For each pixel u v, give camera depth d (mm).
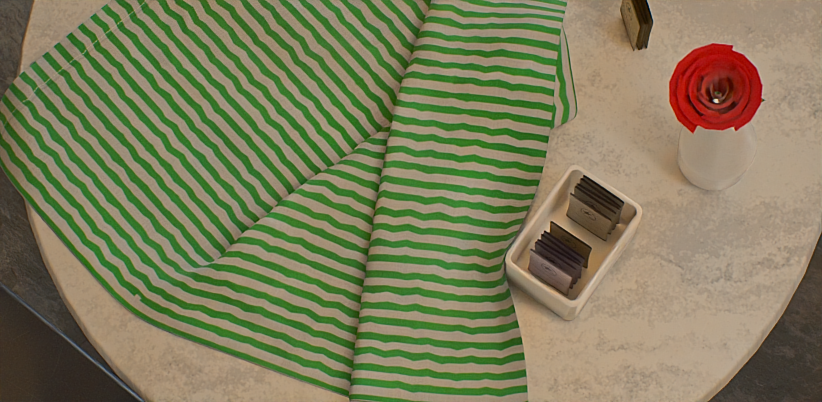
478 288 1710
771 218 1724
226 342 1702
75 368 1997
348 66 1759
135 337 1706
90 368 1997
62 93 1761
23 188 1740
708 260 1716
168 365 1700
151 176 1740
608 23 1772
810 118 1747
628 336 1700
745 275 1712
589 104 1753
